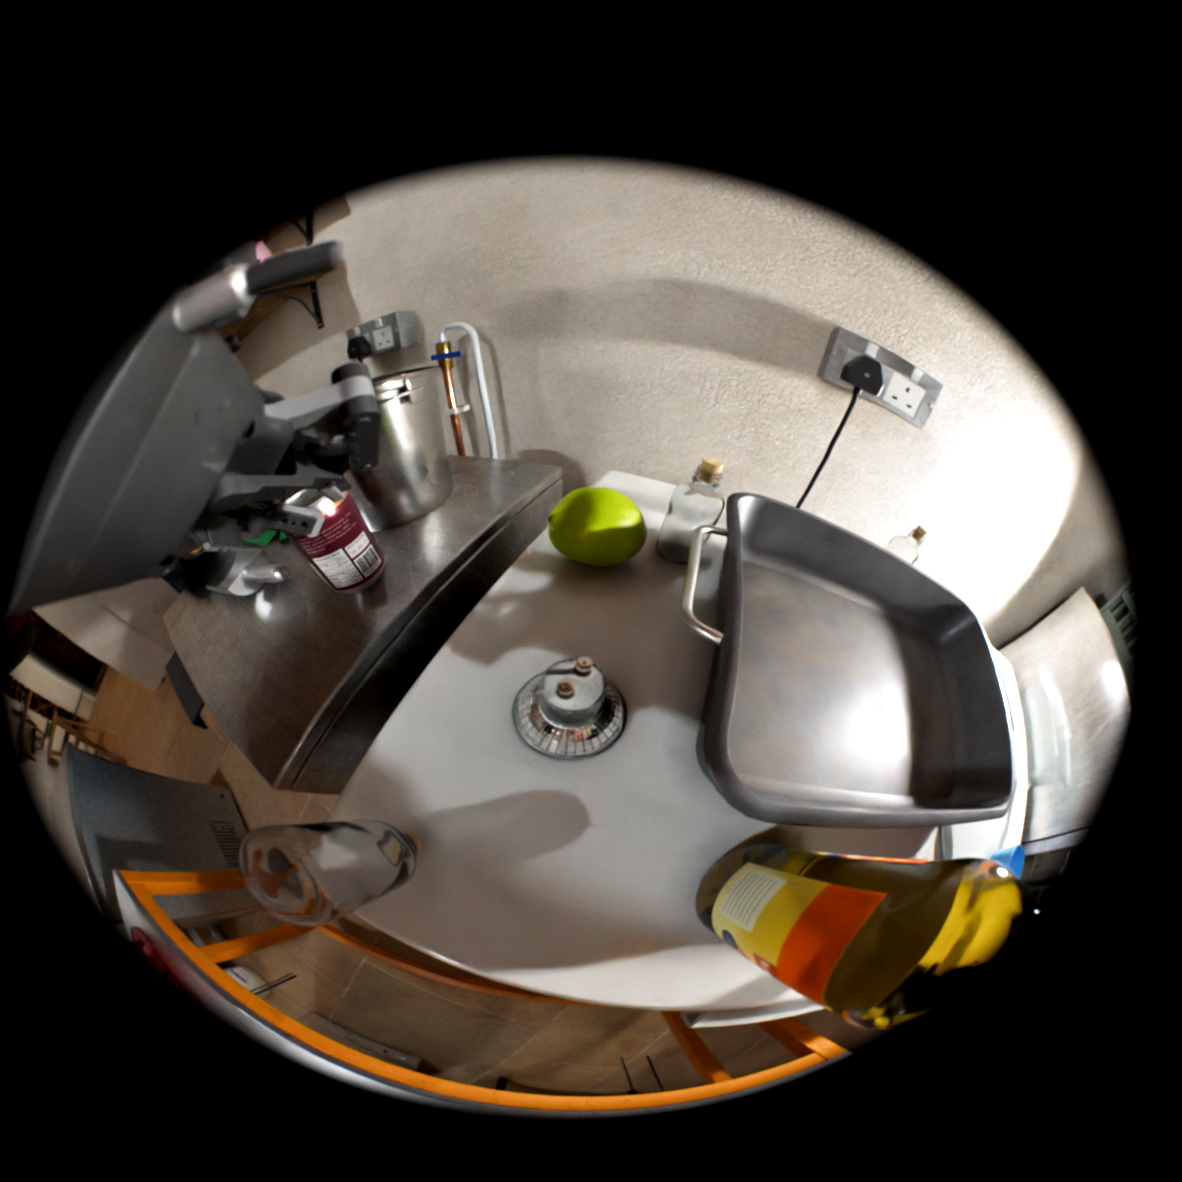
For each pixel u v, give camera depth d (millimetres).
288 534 175
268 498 71
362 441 75
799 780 146
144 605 729
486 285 185
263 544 317
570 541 200
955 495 188
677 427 356
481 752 161
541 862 127
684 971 79
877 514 308
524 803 145
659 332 225
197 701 183
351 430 64
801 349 167
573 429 420
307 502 174
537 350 297
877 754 150
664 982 74
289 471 75
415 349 313
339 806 135
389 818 134
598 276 157
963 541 227
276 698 196
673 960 85
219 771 742
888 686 181
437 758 157
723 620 138
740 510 217
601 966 86
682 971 79
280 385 387
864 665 193
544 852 130
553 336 269
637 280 152
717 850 128
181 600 261
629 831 137
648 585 232
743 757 157
